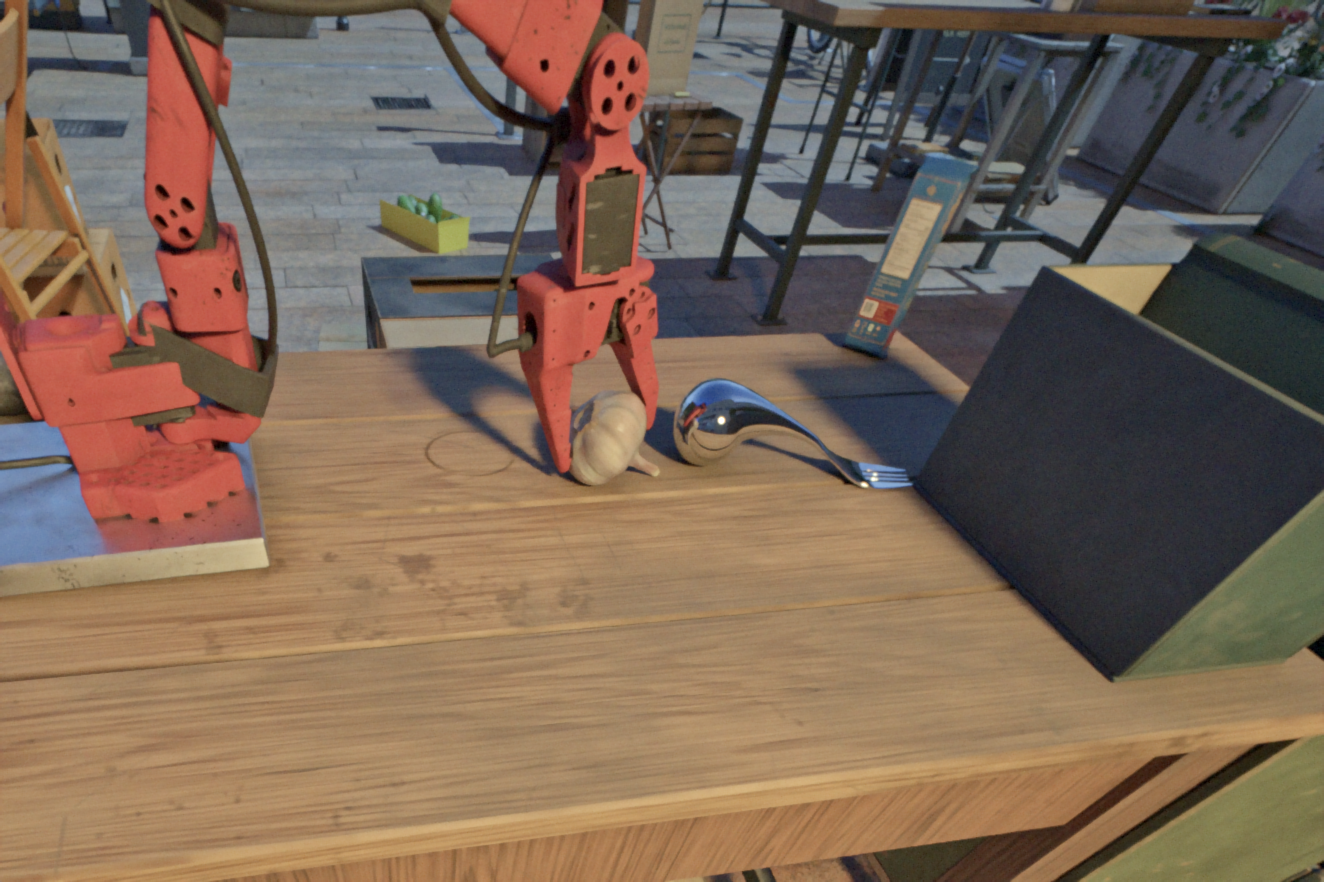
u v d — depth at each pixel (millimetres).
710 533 413
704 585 383
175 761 298
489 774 300
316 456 447
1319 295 313
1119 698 343
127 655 335
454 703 324
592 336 350
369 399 494
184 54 246
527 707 324
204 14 242
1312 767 424
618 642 353
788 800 316
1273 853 552
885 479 452
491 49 266
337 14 239
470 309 1556
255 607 359
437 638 352
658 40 2508
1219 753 385
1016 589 397
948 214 486
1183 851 509
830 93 3819
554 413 388
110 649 337
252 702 320
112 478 361
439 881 369
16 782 289
